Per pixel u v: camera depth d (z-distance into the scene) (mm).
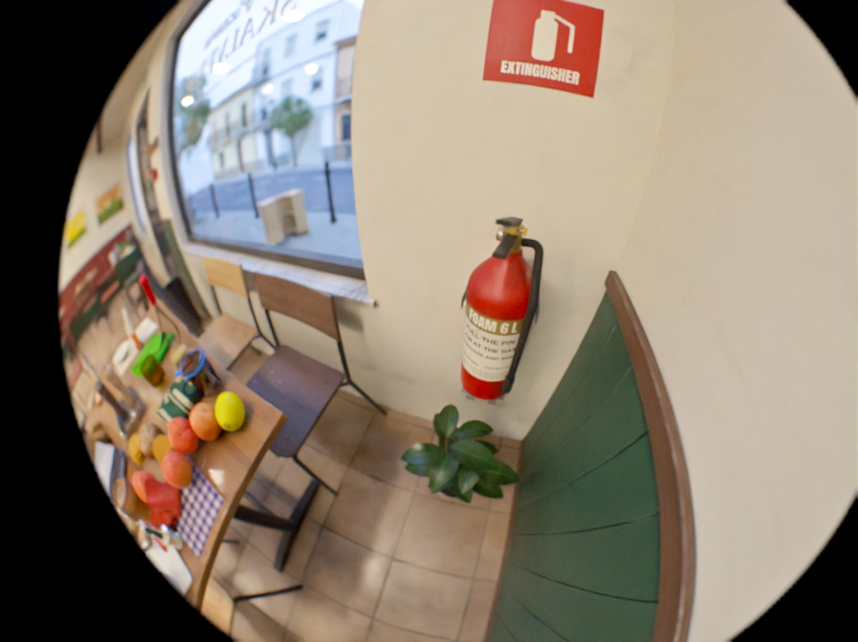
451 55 324
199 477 179
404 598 432
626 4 182
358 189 524
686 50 177
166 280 1535
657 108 305
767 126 92
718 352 183
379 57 330
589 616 123
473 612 414
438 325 734
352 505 732
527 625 210
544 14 243
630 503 222
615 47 255
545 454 669
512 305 441
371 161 478
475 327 497
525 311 459
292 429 588
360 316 788
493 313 453
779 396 89
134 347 268
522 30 273
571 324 639
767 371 111
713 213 210
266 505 572
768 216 121
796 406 68
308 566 423
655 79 270
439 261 604
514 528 676
